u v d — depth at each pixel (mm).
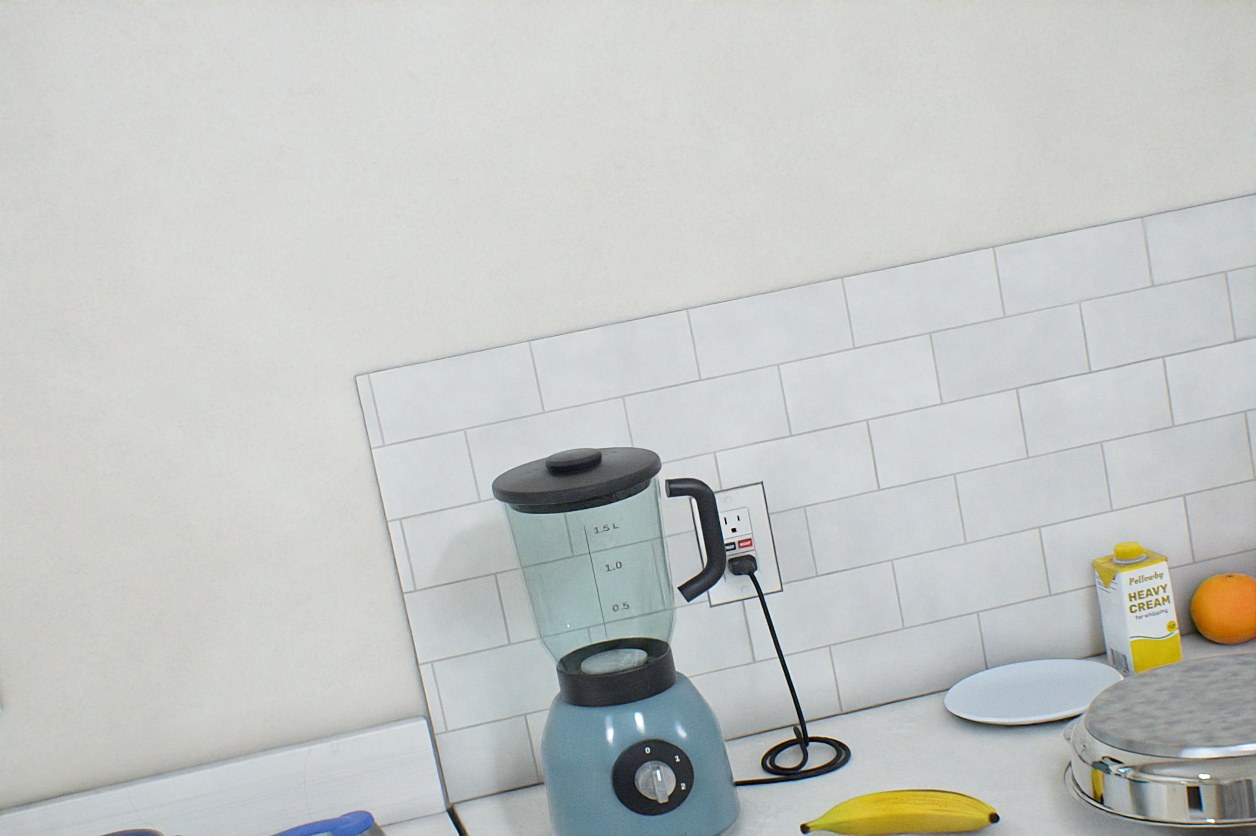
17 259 2526
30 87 2499
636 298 2655
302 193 2569
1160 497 2807
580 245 2634
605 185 2628
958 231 2711
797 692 2764
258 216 2564
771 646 2749
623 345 2658
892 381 2722
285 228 2572
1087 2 2694
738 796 2543
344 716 2674
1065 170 2722
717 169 2648
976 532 2772
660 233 2648
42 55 2496
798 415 2709
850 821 2435
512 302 2631
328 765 2658
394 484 2636
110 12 2501
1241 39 2734
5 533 2571
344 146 2569
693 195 2648
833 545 2742
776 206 2667
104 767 2634
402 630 2670
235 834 2651
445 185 2595
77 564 2591
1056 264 2735
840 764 2630
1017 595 2794
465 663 2686
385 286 2602
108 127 2520
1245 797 2255
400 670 2677
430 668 2679
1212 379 2794
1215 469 2814
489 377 2636
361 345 2608
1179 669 2473
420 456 2637
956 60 2677
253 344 2586
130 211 2539
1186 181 2751
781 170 2661
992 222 2717
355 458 2628
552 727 2494
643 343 2661
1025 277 2731
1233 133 2752
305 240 2578
